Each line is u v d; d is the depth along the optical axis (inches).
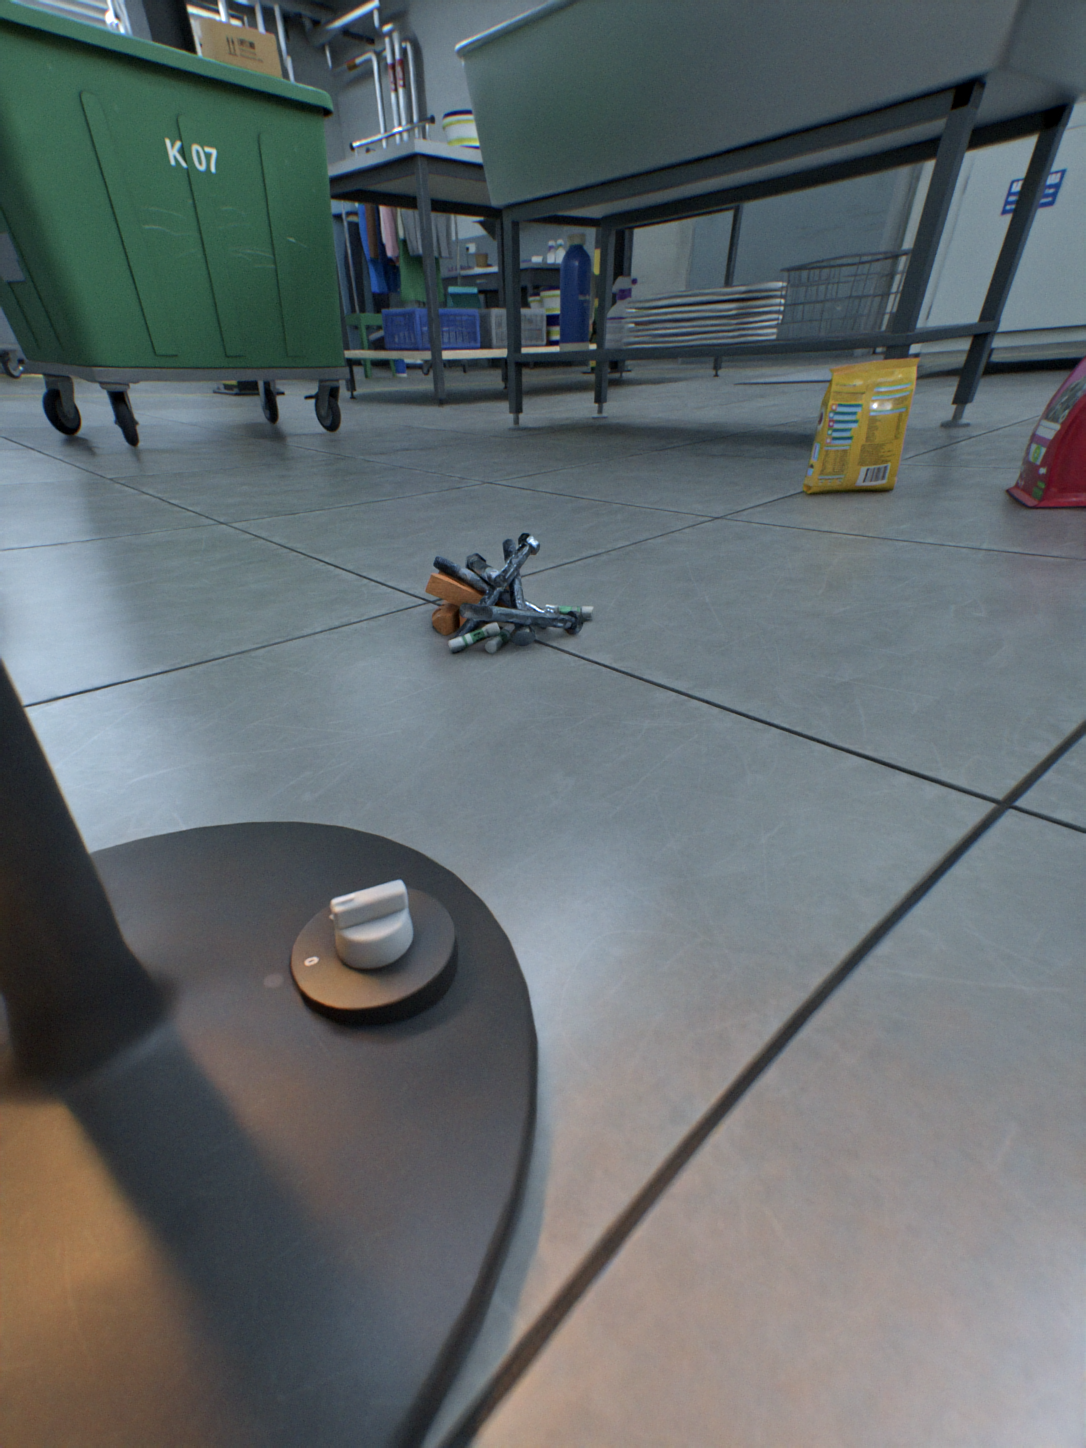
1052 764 19.14
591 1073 11.36
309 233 85.85
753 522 44.99
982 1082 11.30
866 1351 8.58
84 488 59.19
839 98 59.77
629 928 14.03
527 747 20.54
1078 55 58.95
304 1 333.66
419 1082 10.32
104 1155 9.24
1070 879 15.23
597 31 70.65
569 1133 10.57
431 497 56.50
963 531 40.02
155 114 73.02
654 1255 9.29
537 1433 8.02
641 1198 9.90
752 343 75.02
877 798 17.85
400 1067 10.47
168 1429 7.53
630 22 68.29
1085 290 115.32
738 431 85.96
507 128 81.69
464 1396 8.28
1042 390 99.41
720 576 35.10
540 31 74.56
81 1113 9.61
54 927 9.06
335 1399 7.74
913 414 88.36
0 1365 7.86
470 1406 8.23
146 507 52.87
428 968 11.39
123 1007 10.08
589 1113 10.81
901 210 215.45
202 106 75.33
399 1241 8.78
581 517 48.51
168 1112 9.64
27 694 24.60
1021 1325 8.84
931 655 25.49
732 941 13.71
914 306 60.89
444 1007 11.46
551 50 74.53
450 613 29.05
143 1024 10.36
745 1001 12.51
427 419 115.02
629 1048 11.73
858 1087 11.17
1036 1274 9.25
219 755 20.63
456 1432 8.10
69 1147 9.31
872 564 35.59
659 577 35.40
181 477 64.94
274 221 82.71
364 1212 8.96
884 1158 10.30
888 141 70.42
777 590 32.75
